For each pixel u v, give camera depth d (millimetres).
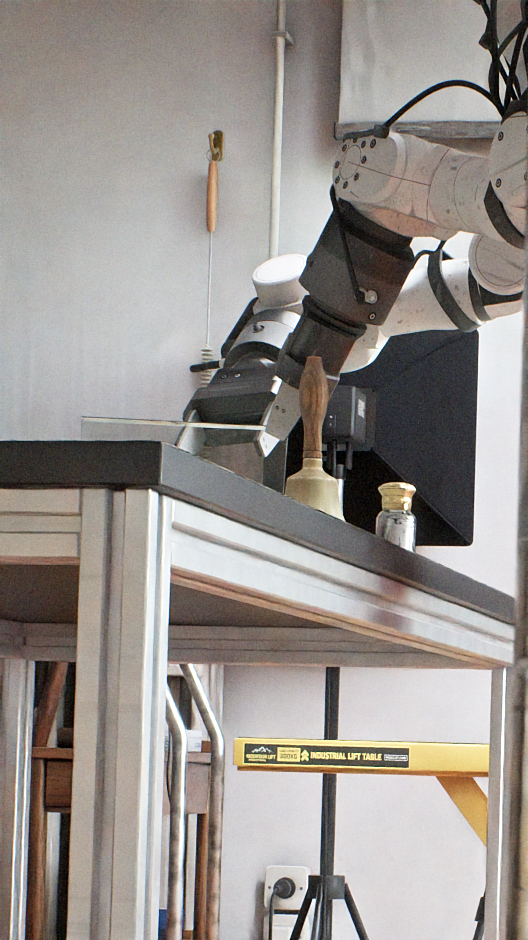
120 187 4654
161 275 4632
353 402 4082
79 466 1471
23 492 1487
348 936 4511
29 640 2939
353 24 4511
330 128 4595
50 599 2504
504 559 4501
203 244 4623
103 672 1476
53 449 1474
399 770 3174
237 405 2392
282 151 4608
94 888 1467
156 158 4646
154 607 1497
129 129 4657
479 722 4493
